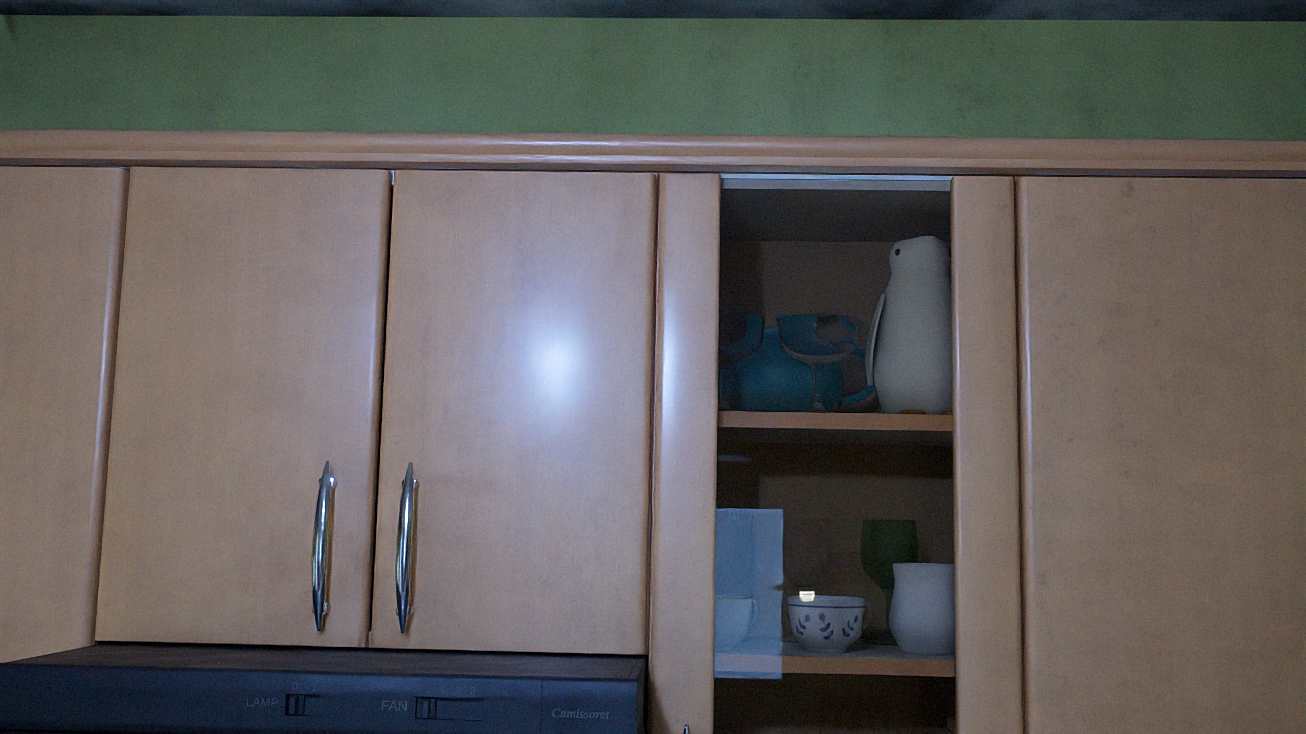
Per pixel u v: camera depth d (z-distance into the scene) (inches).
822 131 67.17
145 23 69.32
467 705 45.31
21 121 68.85
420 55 68.51
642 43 68.15
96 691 45.54
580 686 44.95
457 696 45.06
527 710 44.91
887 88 67.34
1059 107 66.87
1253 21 67.09
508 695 45.00
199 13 68.99
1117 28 67.31
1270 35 66.96
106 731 45.40
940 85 67.26
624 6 66.90
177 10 68.52
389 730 44.99
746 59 67.83
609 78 67.97
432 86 68.27
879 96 67.30
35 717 45.50
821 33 67.86
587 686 44.94
